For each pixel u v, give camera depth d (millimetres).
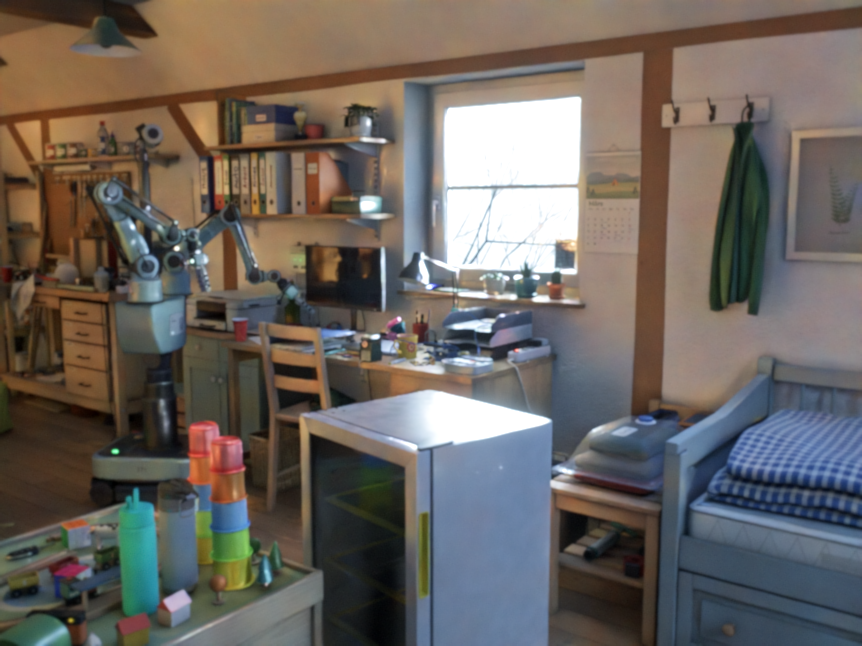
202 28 4626
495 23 3755
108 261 5663
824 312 3184
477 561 2041
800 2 3083
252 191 4533
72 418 5657
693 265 3465
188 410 4841
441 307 4258
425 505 1912
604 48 3593
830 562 2347
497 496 2064
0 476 4438
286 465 4191
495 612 2102
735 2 3188
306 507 2255
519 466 2105
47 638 1576
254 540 2089
